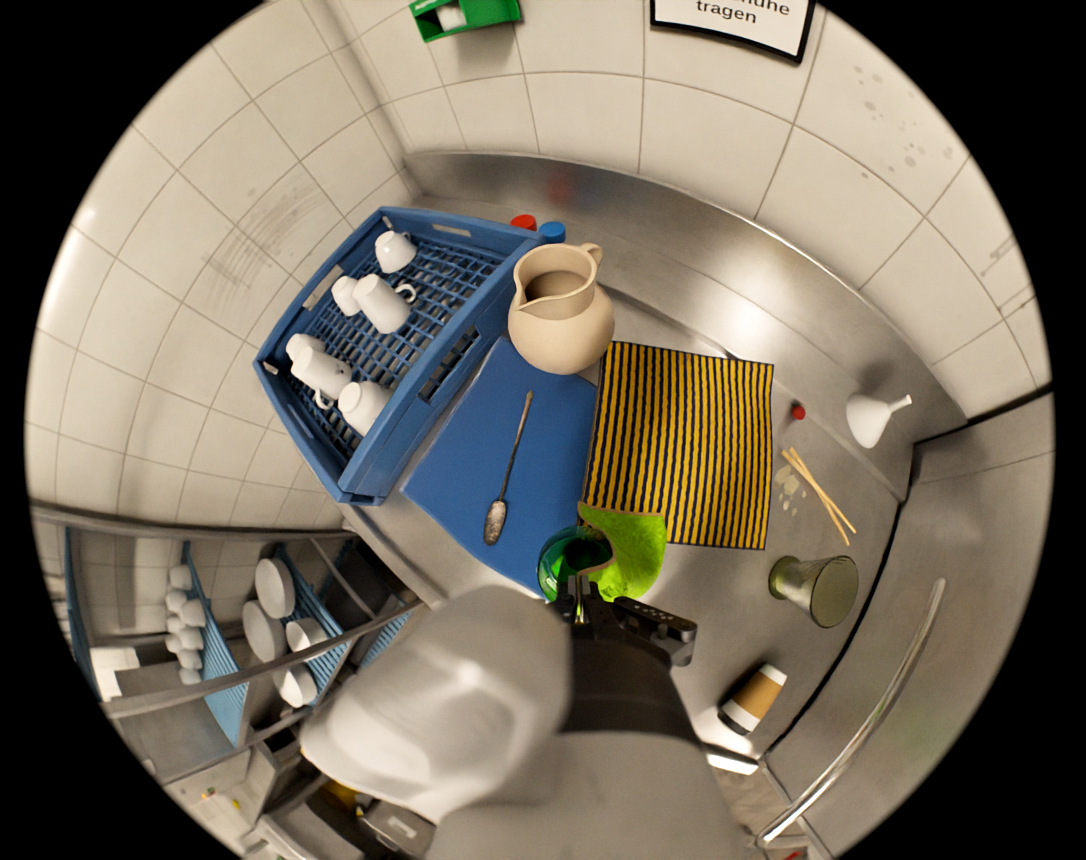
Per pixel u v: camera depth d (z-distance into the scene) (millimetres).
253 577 733
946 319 122
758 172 217
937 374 179
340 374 454
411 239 572
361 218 547
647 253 448
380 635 1048
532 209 514
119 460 207
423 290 511
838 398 331
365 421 402
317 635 644
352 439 452
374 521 421
